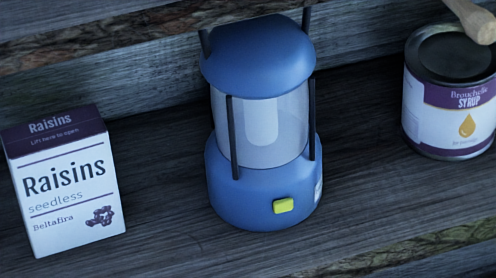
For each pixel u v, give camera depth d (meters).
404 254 0.890
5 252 0.893
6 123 0.971
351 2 0.998
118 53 0.958
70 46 0.666
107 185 0.861
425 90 0.903
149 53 0.968
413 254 0.892
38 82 0.952
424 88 0.902
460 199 0.911
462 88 0.888
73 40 0.666
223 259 0.877
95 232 0.889
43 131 0.830
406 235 0.891
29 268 0.880
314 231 0.894
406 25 1.035
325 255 0.878
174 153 0.966
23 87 0.951
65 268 0.878
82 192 0.857
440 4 1.030
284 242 0.887
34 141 0.822
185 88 1.006
